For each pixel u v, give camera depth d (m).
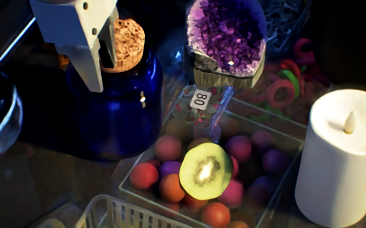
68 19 0.744
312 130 0.895
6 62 2.411
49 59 2.423
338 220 0.963
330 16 1.009
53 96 2.345
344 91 0.923
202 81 1.083
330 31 1.029
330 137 0.909
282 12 1.363
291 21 1.358
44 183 2.179
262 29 1.080
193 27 1.054
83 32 0.749
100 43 0.820
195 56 1.051
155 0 1.162
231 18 1.081
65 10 0.737
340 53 1.042
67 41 0.763
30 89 2.357
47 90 2.357
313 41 1.099
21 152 2.233
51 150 2.240
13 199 2.134
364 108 0.921
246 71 1.069
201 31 1.062
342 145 0.903
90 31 0.755
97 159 2.227
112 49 0.824
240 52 1.077
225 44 1.081
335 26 1.014
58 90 2.358
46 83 2.371
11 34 1.143
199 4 1.059
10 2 1.177
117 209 1.101
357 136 0.911
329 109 0.922
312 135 0.899
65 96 2.346
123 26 0.950
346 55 1.037
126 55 0.927
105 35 0.813
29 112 2.310
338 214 0.955
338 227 0.973
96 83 0.812
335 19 1.005
